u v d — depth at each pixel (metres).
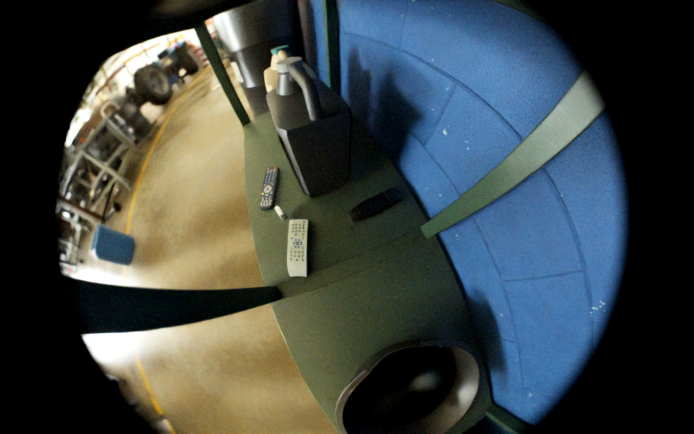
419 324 0.363
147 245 0.676
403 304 0.387
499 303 0.259
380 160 0.563
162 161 0.997
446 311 0.370
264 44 0.535
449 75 0.204
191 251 0.679
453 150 0.298
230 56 0.561
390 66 0.331
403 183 0.526
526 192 0.165
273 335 0.551
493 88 0.143
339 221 0.478
